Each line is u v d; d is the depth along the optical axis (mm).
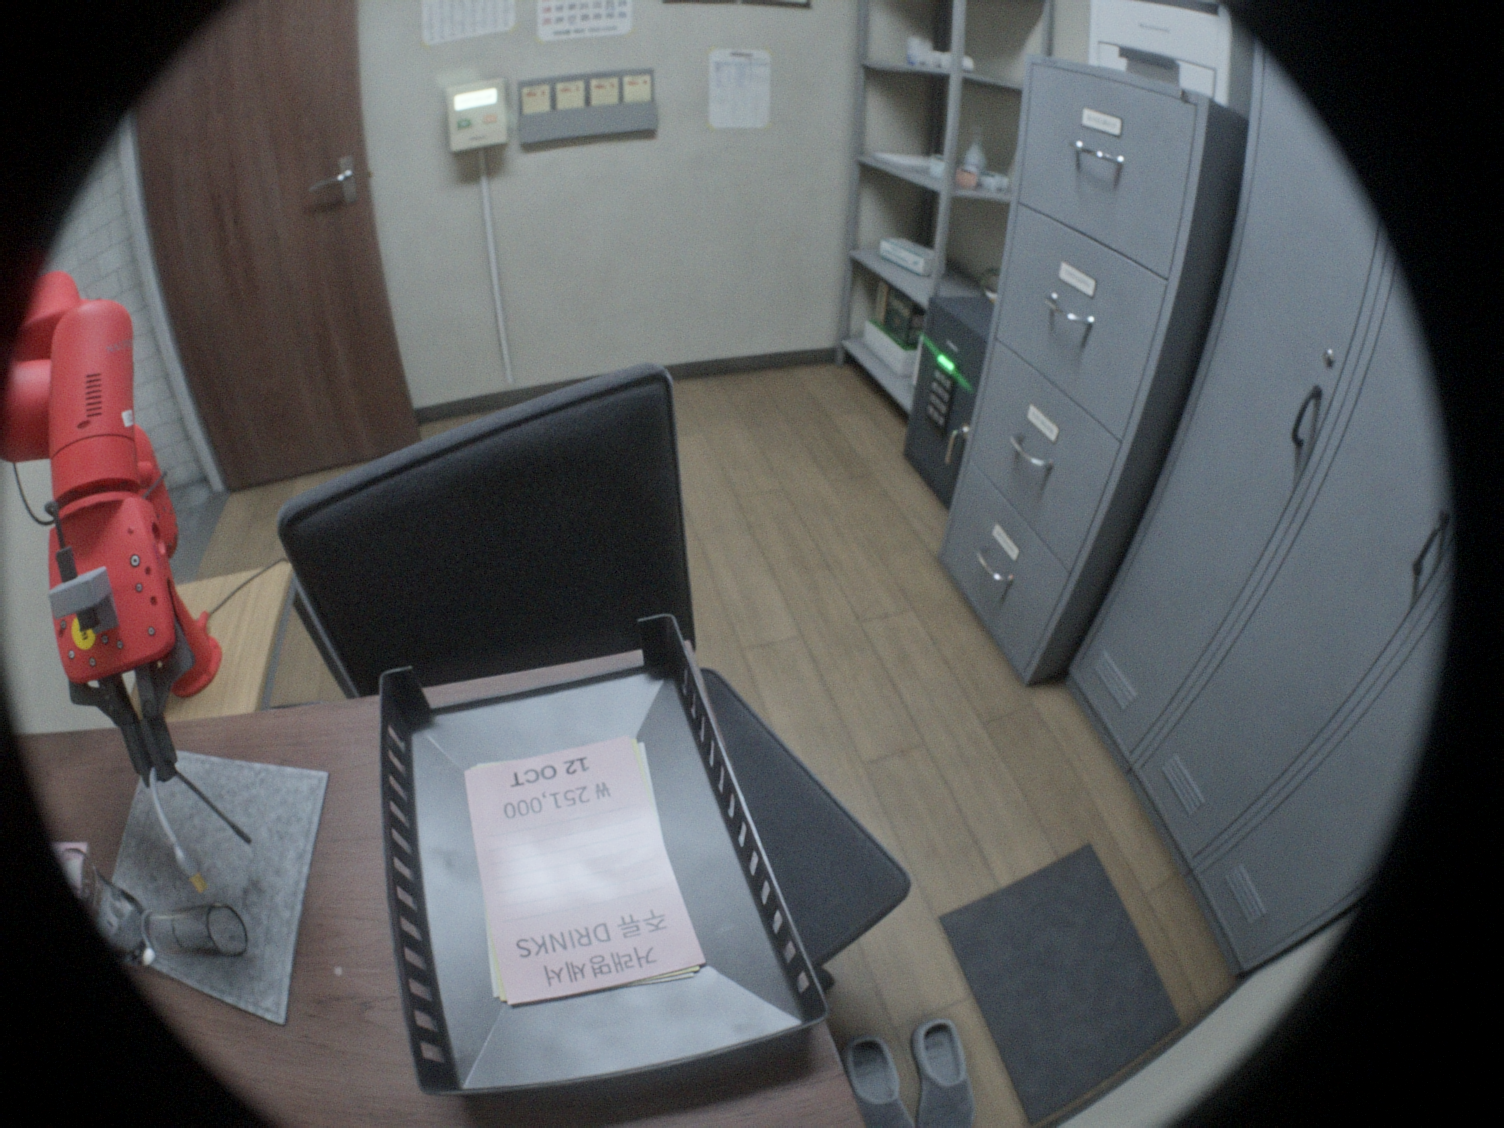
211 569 1718
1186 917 950
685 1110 307
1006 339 1305
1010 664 1507
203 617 825
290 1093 260
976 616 1628
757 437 2233
